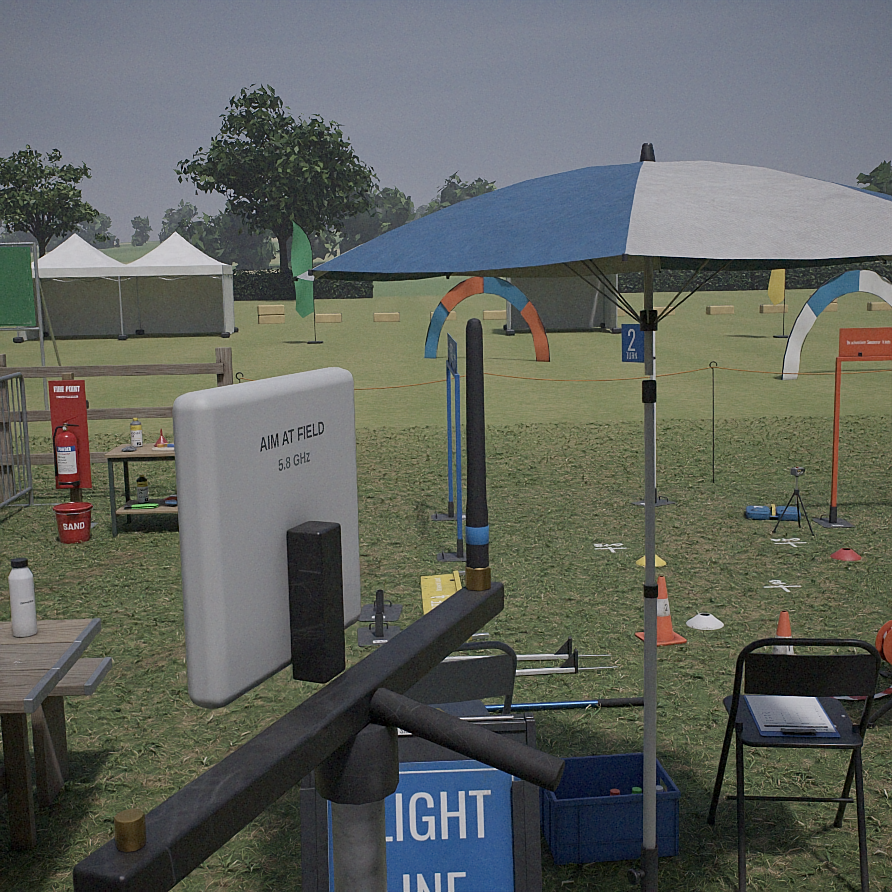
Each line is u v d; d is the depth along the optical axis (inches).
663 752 167.48
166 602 251.38
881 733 173.92
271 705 188.80
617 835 137.30
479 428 28.39
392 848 90.84
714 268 135.77
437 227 89.79
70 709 190.00
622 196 84.09
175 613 243.03
